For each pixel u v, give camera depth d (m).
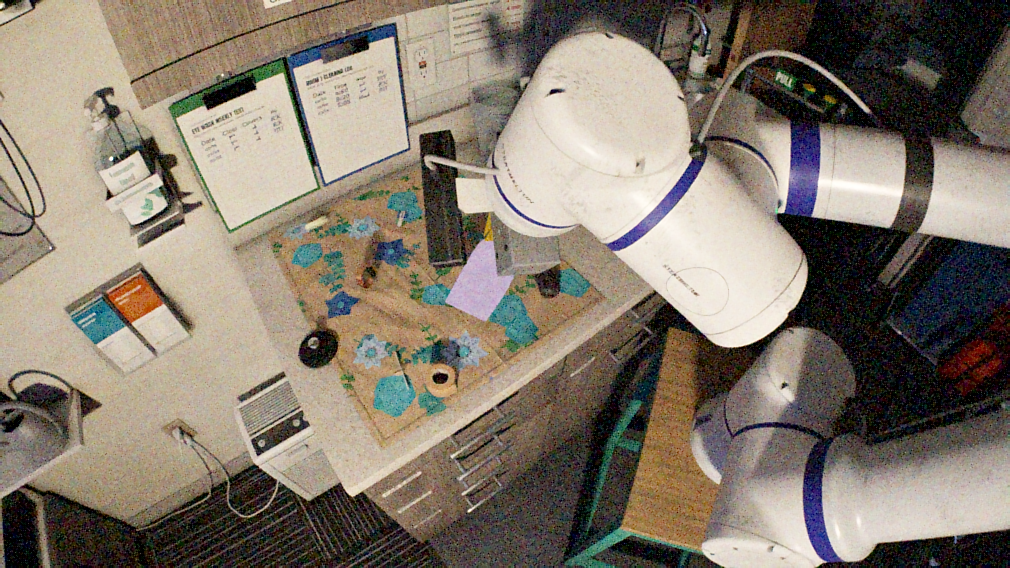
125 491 1.082
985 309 1.255
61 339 0.710
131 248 0.736
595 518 1.349
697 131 0.339
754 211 0.258
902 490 0.306
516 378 0.699
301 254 0.873
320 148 0.882
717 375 0.854
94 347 0.782
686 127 0.244
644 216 0.257
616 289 0.815
